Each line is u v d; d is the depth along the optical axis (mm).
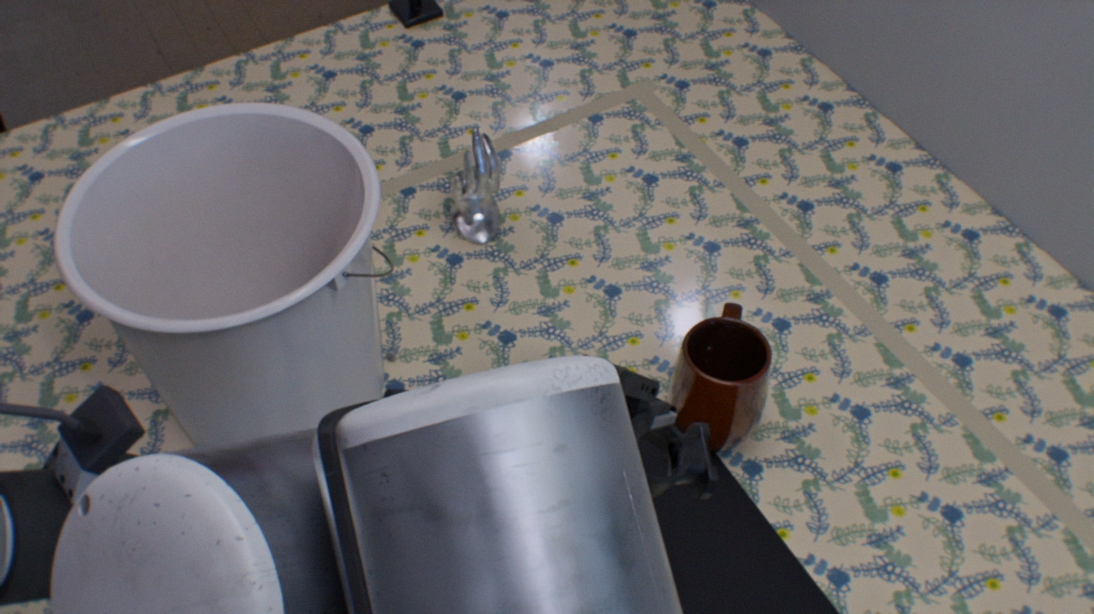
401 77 1486
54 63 2826
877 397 1116
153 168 1045
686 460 652
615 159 1362
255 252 1164
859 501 1040
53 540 612
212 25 2906
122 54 2839
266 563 326
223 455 356
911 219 1275
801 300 1203
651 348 1168
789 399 1119
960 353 1148
